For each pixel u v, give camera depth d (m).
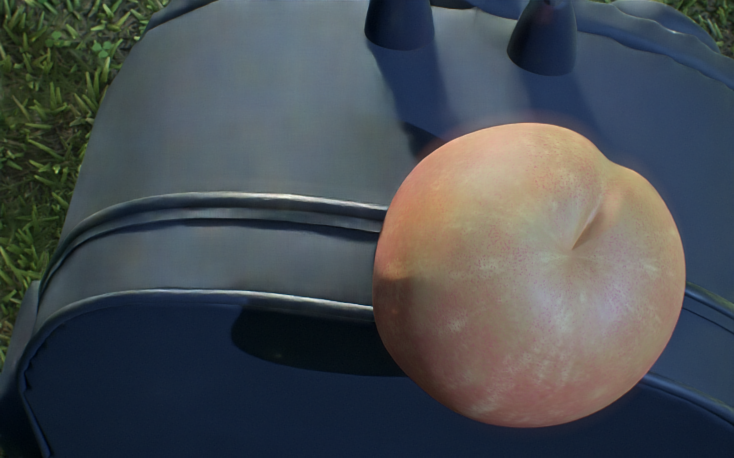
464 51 0.528
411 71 0.525
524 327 0.414
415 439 0.569
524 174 0.423
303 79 0.528
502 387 0.422
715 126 0.539
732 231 0.530
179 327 0.519
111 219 0.538
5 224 0.940
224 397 0.567
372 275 0.494
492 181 0.423
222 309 0.500
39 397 0.617
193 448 0.626
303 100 0.525
